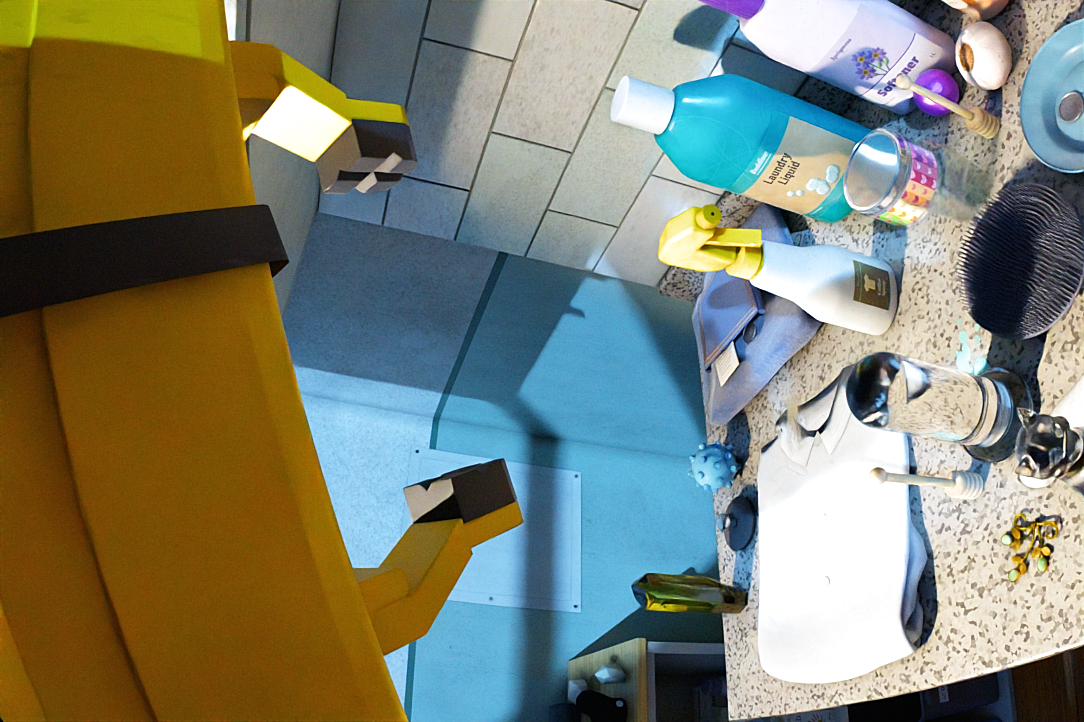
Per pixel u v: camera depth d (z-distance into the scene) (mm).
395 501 1254
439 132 748
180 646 77
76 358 78
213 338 93
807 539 617
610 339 1120
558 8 615
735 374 771
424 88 696
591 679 1068
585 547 1330
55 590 69
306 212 762
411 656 1109
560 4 611
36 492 71
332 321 1088
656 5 609
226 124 104
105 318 82
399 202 843
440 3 609
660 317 1065
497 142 761
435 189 824
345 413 1315
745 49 647
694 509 1459
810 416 664
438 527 131
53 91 81
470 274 983
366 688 95
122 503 78
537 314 1064
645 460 1486
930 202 536
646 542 1379
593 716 909
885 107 584
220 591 84
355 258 954
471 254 946
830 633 548
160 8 97
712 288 838
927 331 529
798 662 568
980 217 486
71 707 65
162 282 90
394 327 1101
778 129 585
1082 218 386
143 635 74
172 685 74
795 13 500
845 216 664
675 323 1078
